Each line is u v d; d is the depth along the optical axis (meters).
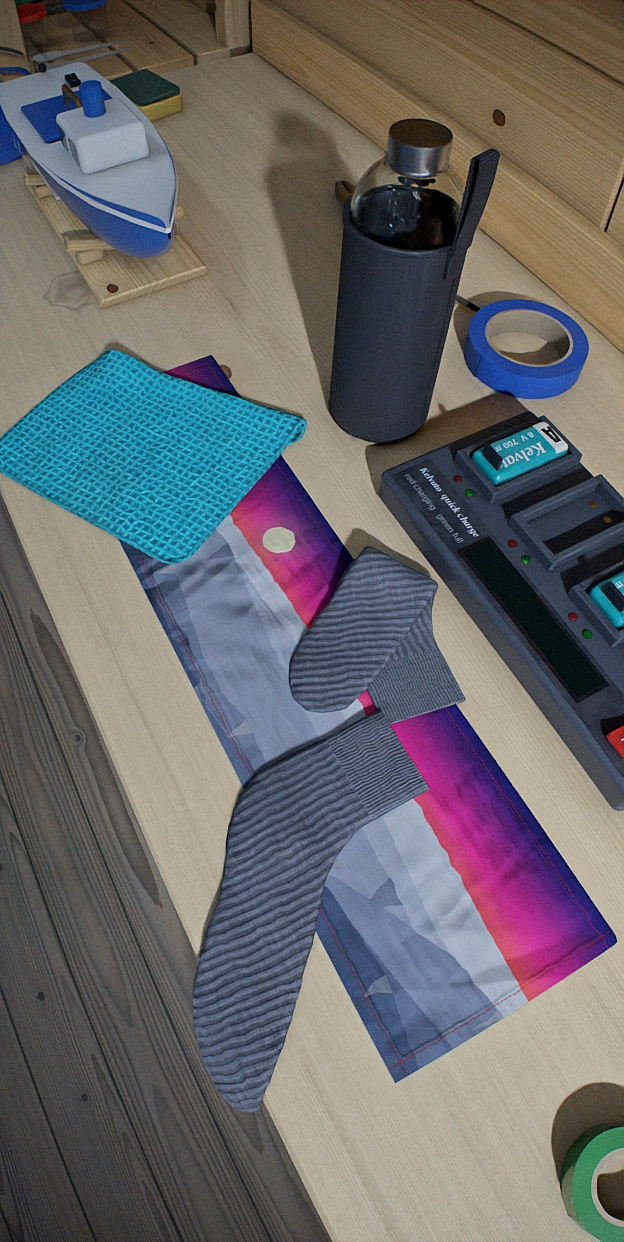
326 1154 0.370
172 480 0.601
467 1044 0.396
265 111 0.928
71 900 1.289
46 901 1.288
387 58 0.806
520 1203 0.354
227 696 0.505
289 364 0.672
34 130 0.714
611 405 0.641
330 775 0.471
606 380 0.657
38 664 1.527
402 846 0.452
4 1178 1.065
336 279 0.735
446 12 0.688
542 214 0.684
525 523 0.518
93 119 0.647
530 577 0.509
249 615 0.538
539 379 0.624
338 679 0.502
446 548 0.524
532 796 0.467
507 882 0.440
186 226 0.789
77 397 0.650
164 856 0.453
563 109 0.624
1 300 0.732
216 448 0.616
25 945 1.250
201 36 1.073
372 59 0.831
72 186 0.645
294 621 0.534
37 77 0.788
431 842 0.453
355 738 0.482
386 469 0.606
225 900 0.433
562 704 0.463
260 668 0.516
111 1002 1.203
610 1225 0.331
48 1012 1.195
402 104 0.792
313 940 0.427
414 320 0.505
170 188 0.640
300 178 0.837
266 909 0.431
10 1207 1.044
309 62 0.915
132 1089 1.135
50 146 0.693
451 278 0.487
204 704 0.503
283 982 0.411
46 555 0.569
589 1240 0.342
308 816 0.458
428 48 0.739
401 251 0.457
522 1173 0.361
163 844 0.457
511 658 0.495
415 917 0.431
